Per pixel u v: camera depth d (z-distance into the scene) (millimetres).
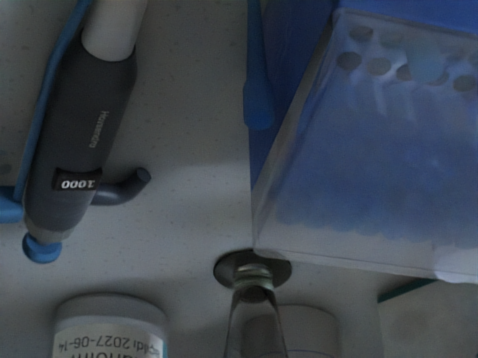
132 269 449
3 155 377
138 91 348
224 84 346
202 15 318
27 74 340
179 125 365
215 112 359
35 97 350
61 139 329
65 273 451
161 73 341
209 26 323
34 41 326
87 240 428
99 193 378
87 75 305
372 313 489
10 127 363
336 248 438
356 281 462
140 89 348
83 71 305
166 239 429
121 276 454
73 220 372
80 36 306
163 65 338
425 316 447
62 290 464
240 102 355
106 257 440
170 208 409
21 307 478
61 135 328
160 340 466
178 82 345
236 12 318
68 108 317
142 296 470
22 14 316
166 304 477
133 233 424
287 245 435
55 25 321
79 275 453
